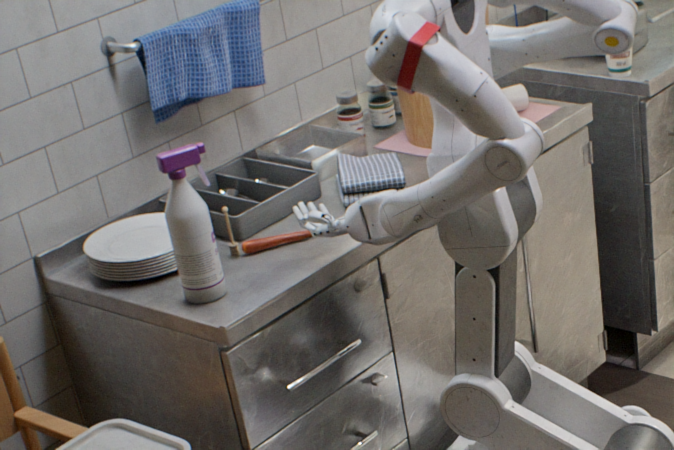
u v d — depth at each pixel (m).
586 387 4.042
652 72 3.725
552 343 3.695
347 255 2.919
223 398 2.799
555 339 3.702
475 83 2.410
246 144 3.373
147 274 2.872
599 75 3.744
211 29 3.089
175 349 2.813
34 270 2.960
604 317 4.152
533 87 3.885
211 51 3.113
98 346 2.977
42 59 2.853
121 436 2.674
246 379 2.782
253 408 2.818
